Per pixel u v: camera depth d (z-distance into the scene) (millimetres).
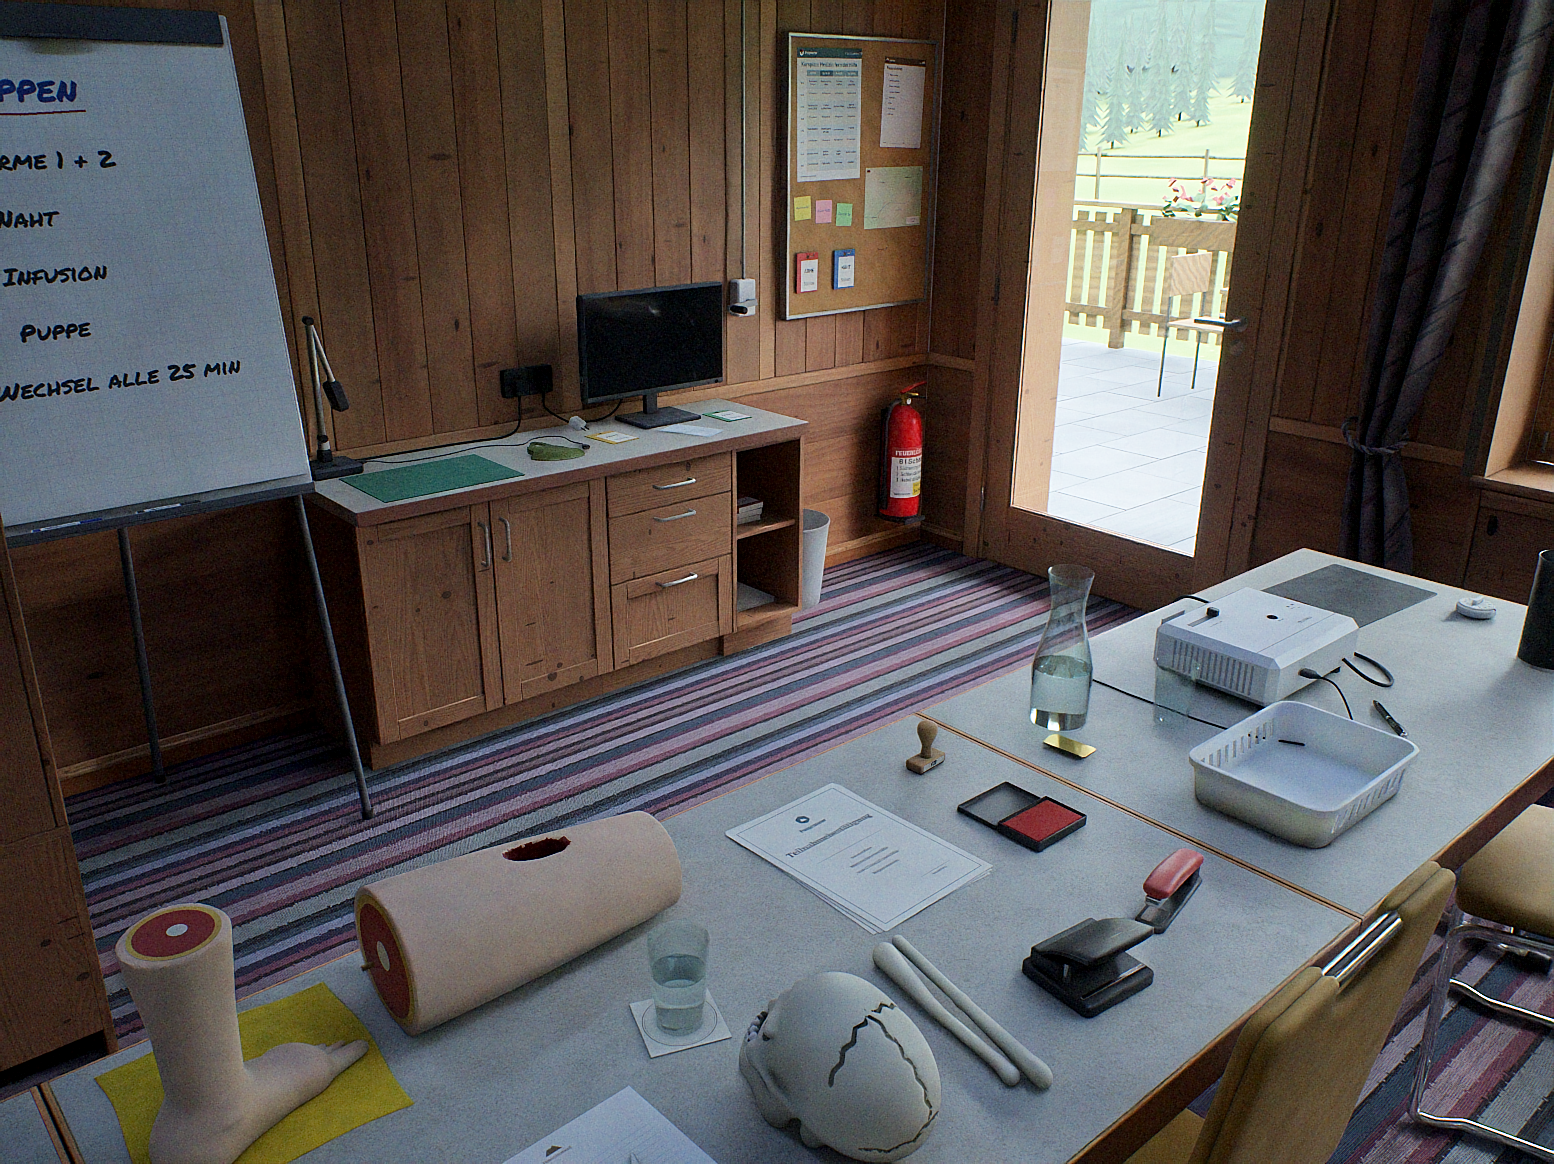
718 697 3825
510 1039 1343
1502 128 3175
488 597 3400
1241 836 1727
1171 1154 1551
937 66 4547
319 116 3221
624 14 3712
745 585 4353
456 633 3371
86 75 2548
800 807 1789
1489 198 3268
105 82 2572
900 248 4679
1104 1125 1233
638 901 1468
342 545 3178
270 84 3124
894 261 4676
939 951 1487
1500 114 3146
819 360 4608
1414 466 3665
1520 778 1882
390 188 3392
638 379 3902
